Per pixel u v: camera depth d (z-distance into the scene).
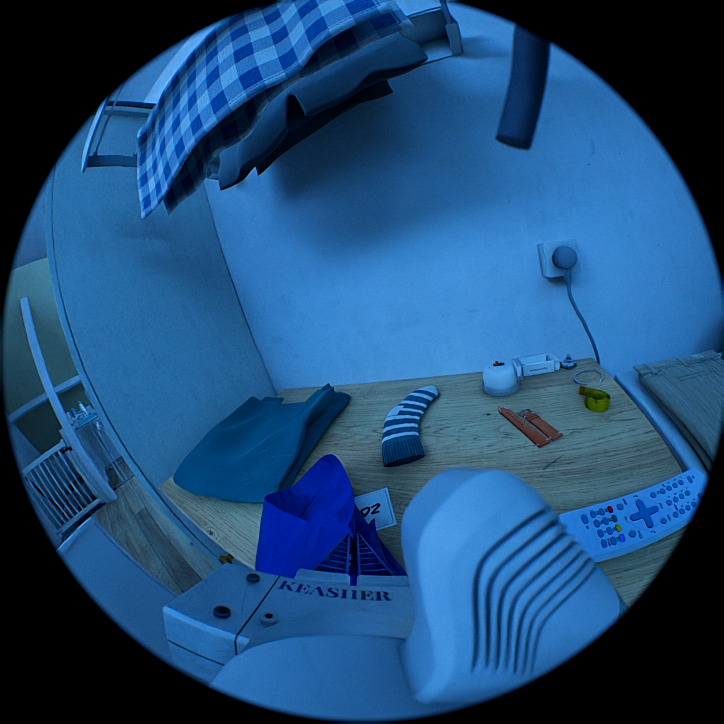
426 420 0.408
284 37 0.120
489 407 0.380
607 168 0.242
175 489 0.384
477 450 0.301
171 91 0.173
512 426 0.317
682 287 0.235
